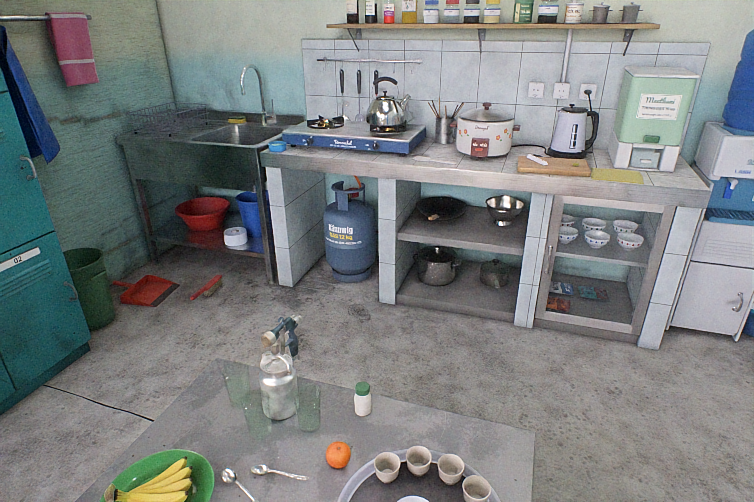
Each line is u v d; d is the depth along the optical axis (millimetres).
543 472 1661
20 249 1873
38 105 2184
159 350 2279
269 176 2519
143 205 2890
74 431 1840
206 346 2303
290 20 2672
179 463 1084
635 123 2042
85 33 2359
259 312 2562
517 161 2251
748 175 1983
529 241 2221
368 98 2706
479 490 1057
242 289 2776
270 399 1232
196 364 2186
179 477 1057
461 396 1992
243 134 2954
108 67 2624
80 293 2311
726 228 2094
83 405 1962
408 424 1249
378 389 2032
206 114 3081
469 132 2244
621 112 2137
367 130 2479
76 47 2328
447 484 1084
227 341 2337
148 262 3086
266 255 2740
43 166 2351
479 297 2567
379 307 2596
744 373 2105
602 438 1791
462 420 1260
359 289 2767
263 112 2887
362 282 2838
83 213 2597
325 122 2599
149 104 2931
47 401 1984
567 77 2348
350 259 2730
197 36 2890
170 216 3230
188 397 1343
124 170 2818
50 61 2315
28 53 2213
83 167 2560
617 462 1696
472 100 2534
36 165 2318
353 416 1275
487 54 2417
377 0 2485
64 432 1836
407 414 1280
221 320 2498
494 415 1897
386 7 2357
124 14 2676
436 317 2508
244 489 1071
